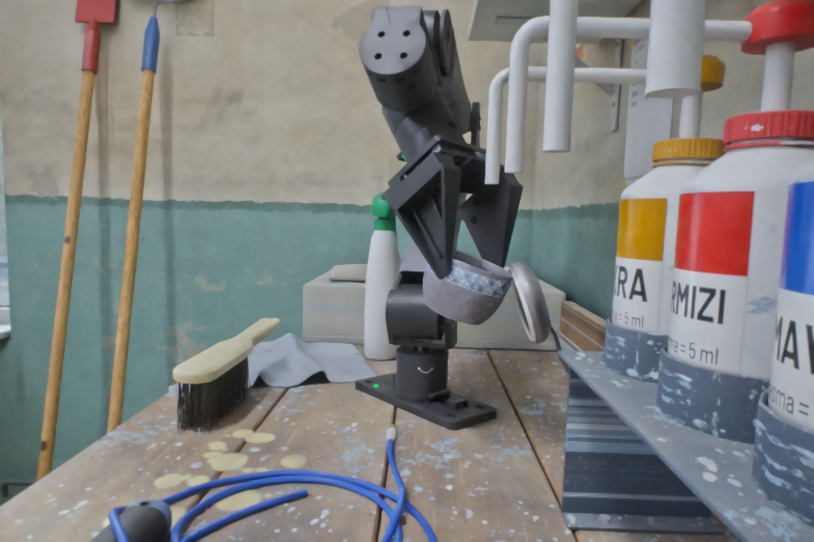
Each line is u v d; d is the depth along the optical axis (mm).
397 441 578
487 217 577
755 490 210
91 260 1524
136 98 1480
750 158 263
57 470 492
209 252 1517
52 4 1460
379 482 488
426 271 531
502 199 566
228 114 1480
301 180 1494
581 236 1020
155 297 1531
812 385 189
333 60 1462
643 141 740
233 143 1487
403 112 556
